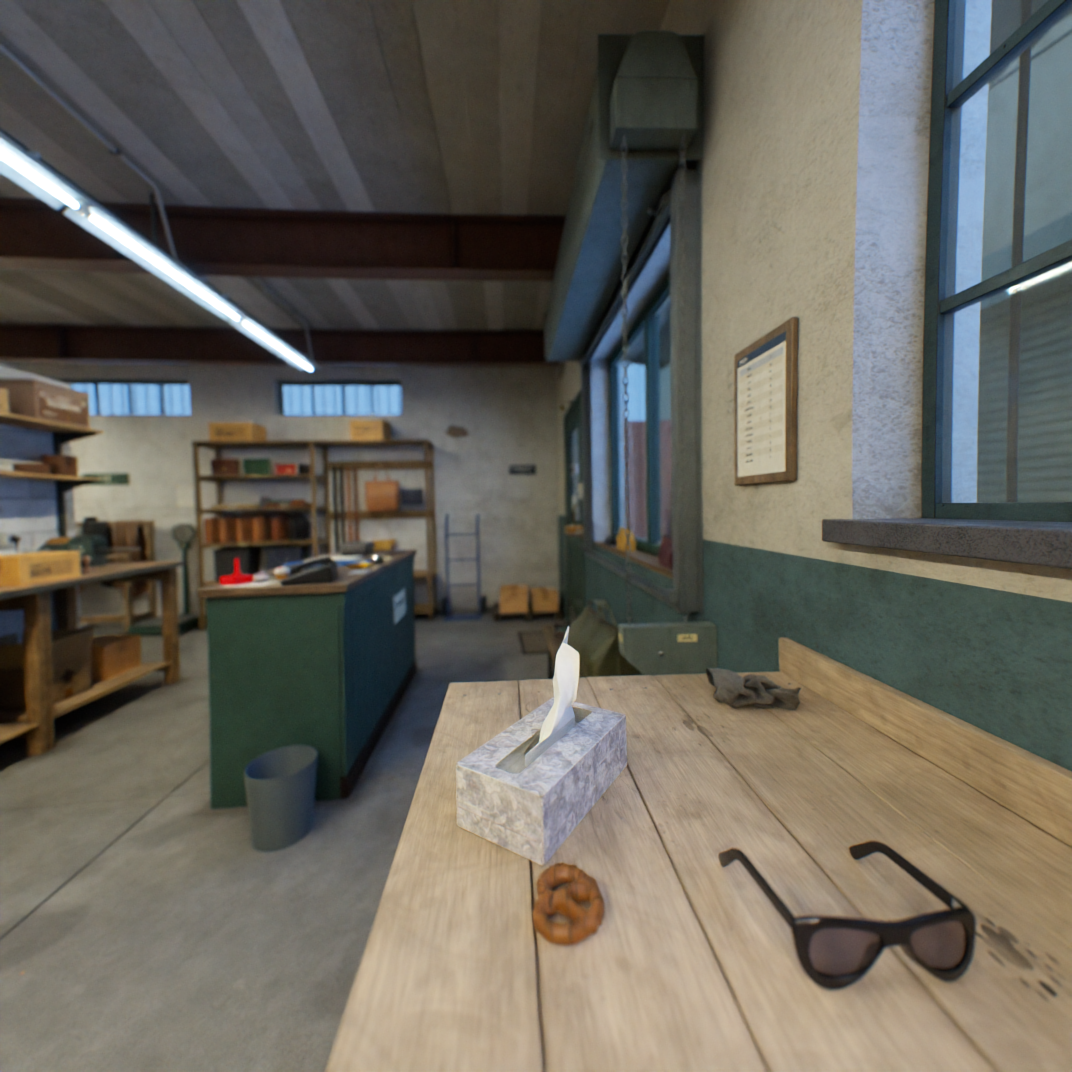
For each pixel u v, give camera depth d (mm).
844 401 897
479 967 414
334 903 1574
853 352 875
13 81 2092
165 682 3595
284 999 1287
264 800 1796
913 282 877
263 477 5326
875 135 866
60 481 3582
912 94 868
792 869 515
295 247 2987
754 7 1207
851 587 889
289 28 1857
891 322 877
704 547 1523
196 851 1838
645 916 459
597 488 3426
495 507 5736
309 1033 1205
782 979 402
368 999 392
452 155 2484
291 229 2983
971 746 653
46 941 1496
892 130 868
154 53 1959
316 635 2090
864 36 861
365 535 5667
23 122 2301
